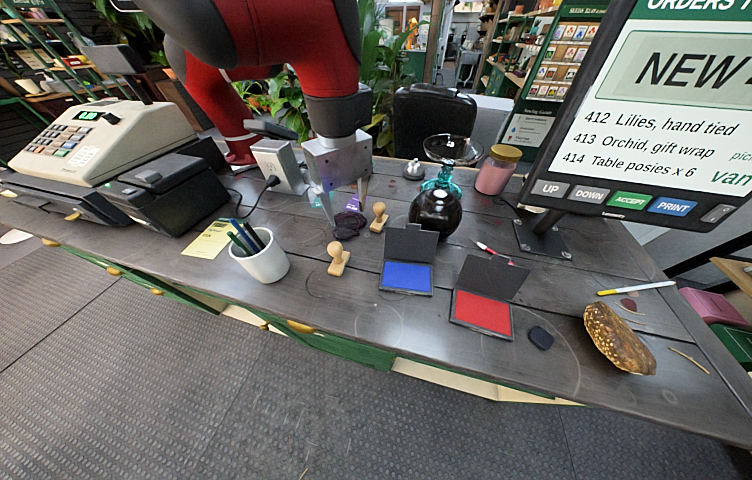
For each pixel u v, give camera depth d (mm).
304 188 625
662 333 323
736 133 219
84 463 800
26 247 1665
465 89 5931
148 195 409
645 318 341
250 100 4218
